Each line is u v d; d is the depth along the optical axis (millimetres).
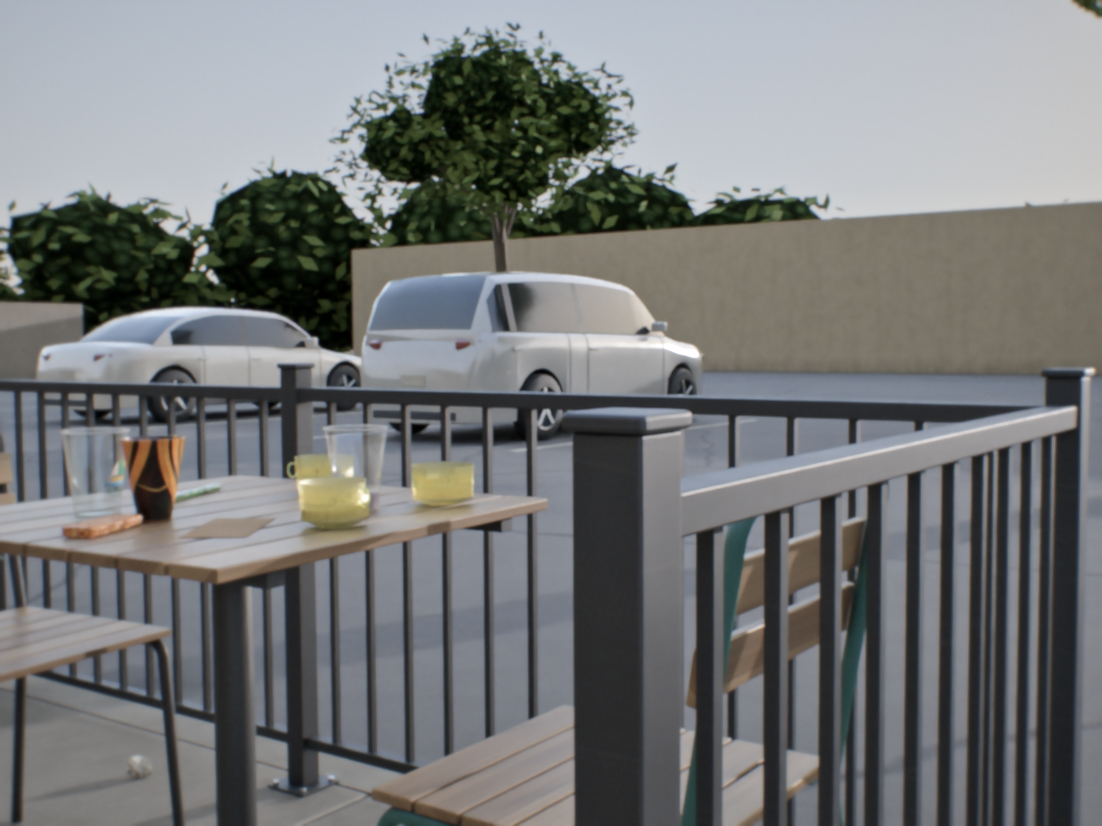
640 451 709
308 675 2645
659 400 2084
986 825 1815
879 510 1096
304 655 2633
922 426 1838
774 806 931
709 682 834
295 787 2645
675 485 742
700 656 837
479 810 1346
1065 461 1707
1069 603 1714
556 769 1474
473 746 1559
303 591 2625
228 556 1394
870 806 1116
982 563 1369
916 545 1189
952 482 1274
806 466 920
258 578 1405
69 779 2720
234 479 2183
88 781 2707
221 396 2736
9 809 2547
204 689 2845
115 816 2506
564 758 1514
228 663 1771
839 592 1016
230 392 2718
